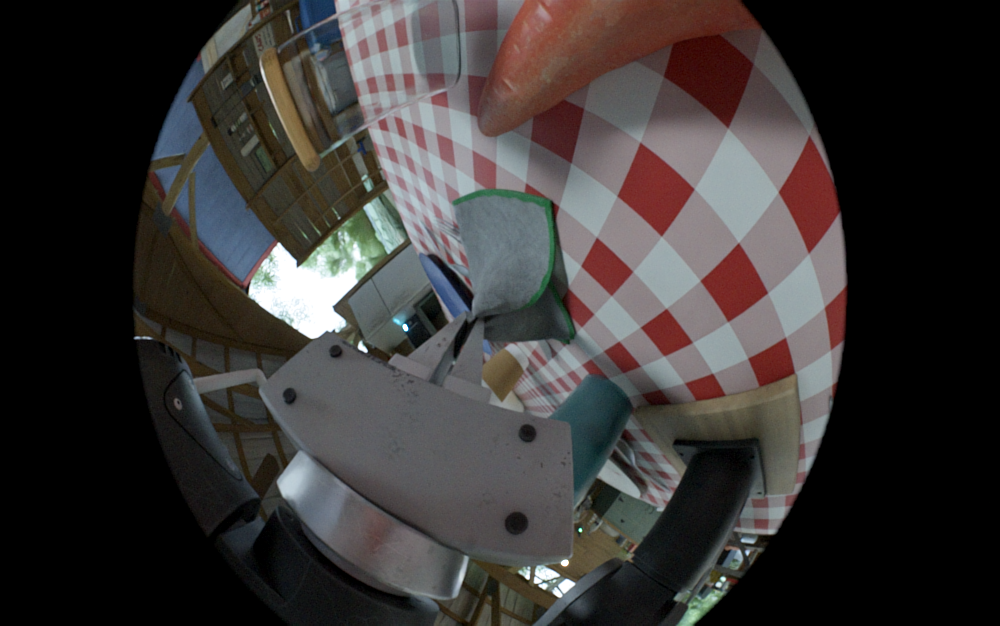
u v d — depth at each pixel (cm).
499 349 45.7
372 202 960.8
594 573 5.2
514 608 107.7
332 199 174.6
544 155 9.1
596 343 14.7
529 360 32.0
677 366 8.5
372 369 7.1
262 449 96.9
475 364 10.8
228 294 106.0
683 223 5.3
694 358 7.2
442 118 13.0
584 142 7.0
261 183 96.7
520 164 10.7
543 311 17.4
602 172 7.3
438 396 6.9
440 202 23.3
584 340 15.9
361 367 7.0
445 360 11.6
